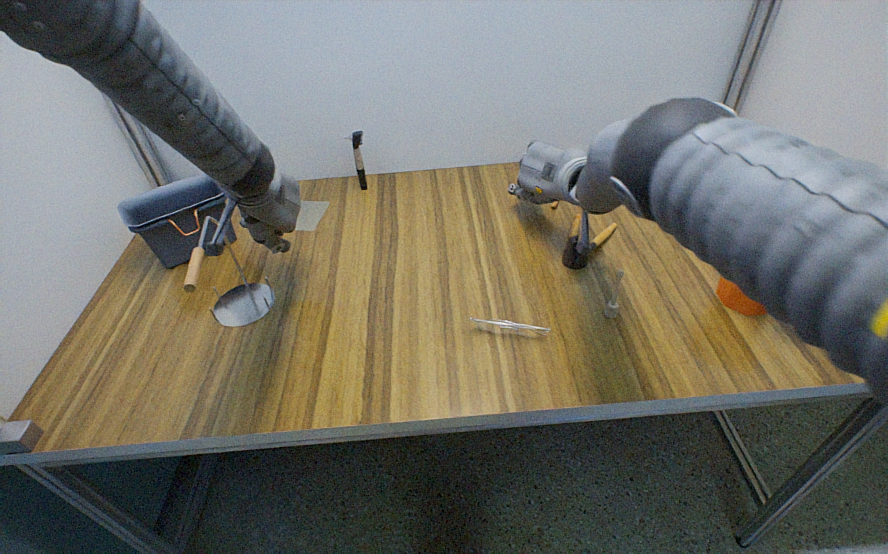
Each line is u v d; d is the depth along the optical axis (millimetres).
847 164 276
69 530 1068
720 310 889
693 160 344
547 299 937
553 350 845
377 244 1098
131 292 1028
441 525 1415
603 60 1158
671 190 365
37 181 909
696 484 1457
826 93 958
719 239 318
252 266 1067
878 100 848
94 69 389
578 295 940
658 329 865
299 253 1091
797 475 1070
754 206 295
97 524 1151
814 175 276
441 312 929
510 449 1576
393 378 822
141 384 845
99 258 1056
